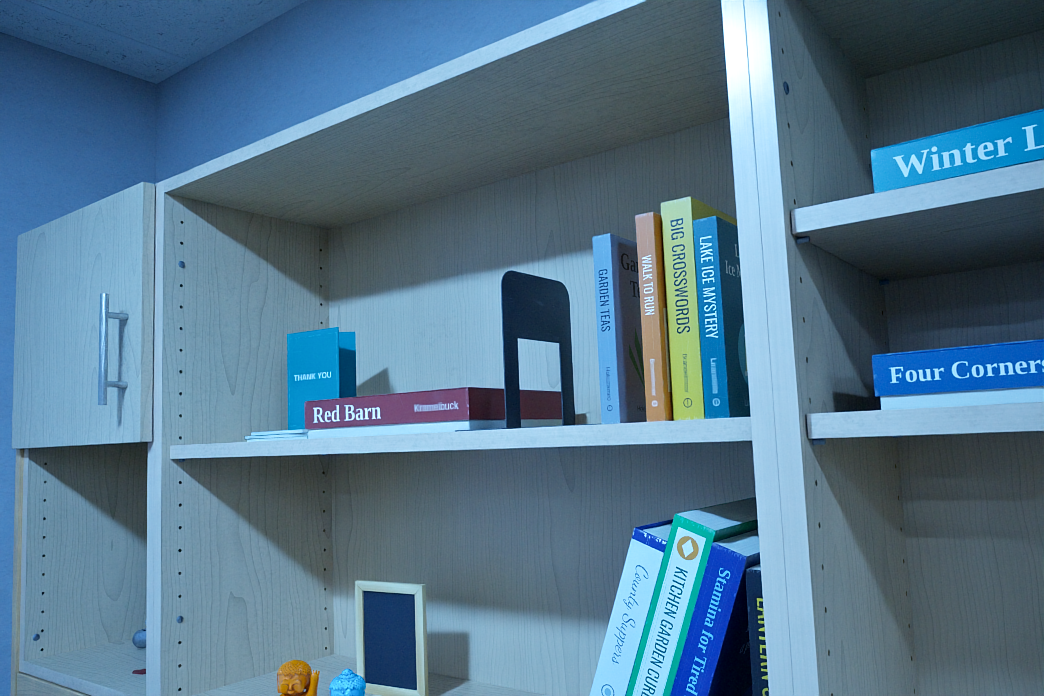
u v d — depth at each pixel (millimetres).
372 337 1352
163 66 1778
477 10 1270
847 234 649
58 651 1426
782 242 631
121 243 1221
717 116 990
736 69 663
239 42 1664
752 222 647
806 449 621
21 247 1441
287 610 1296
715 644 693
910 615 830
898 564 810
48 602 1422
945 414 565
